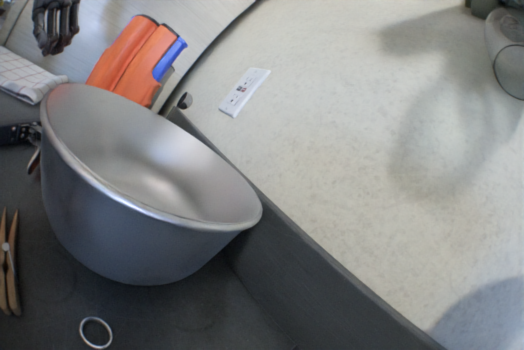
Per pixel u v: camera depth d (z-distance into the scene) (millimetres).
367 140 178
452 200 113
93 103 111
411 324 88
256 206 148
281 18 378
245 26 484
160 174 212
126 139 172
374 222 150
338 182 183
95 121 124
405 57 174
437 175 128
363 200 163
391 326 91
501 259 62
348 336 105
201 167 220
